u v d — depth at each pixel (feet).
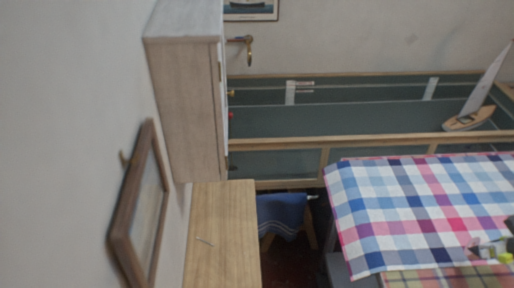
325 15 5.954
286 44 6.248
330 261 6.109
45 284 1.115
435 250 3.861
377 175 4.702
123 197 1.744
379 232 4.013
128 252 1.663
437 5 5.971
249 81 6.465
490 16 6.165
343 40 6.271
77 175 1.354
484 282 3.603
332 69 6.637
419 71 6.638
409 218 4.162
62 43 1.271
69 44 1.324
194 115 2.799
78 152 1.369
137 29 2.241
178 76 2.566
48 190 1.148
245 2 5.684
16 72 1.003
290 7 5.826
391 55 6.528
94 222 1.495
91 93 1.508
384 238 3.956
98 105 1.579
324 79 6.545
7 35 0.971
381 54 6.501
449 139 5.293
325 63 6.545
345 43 6.311
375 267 3.713
